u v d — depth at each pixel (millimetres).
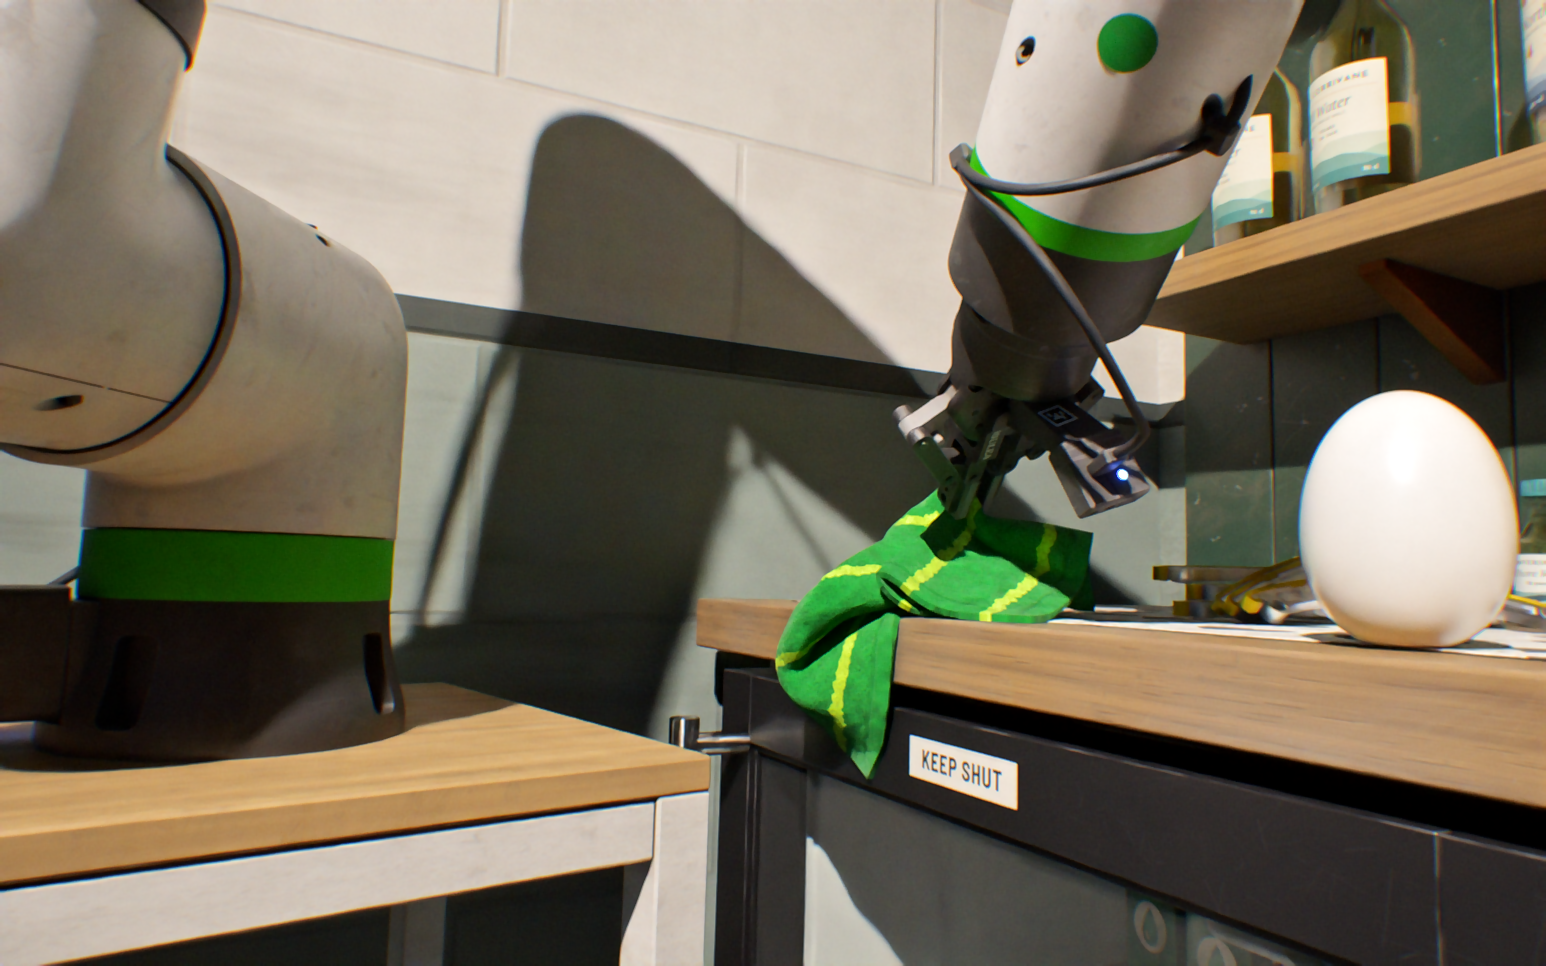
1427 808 360
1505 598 374
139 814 327
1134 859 430
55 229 310
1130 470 494
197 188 411
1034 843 483
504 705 608
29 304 310
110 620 430
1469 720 313
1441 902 321
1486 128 877
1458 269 803
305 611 451
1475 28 891
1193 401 1129
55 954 309
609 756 453
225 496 435
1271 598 562
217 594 432
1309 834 362
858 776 621
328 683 454
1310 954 362
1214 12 345
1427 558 365
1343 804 362
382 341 490
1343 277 832
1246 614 577
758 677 750
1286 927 367
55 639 424
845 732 607
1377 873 340
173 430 388
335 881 361
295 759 425
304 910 354
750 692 759
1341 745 348
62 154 308
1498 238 730
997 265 450
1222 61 360
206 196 410
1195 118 376
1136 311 460
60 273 315
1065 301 411
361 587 477
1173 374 1179
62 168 309
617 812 433
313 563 455
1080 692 457
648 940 441
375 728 471
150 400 374
